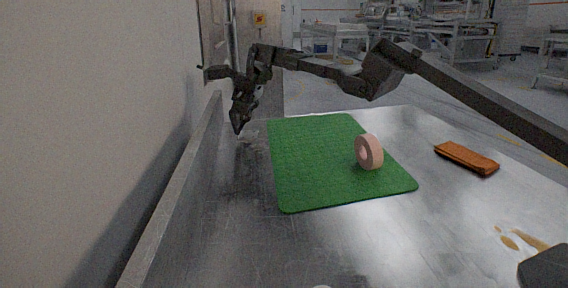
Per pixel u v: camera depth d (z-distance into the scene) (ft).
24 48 0.672
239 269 0.986
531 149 7.330
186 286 0.932
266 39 6.590
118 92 1.092
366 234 1.136
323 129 2.168
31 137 0.678
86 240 0.866
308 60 1.504
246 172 1.590
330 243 1.092
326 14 43.932
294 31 43.062
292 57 1.539
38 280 0.680
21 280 0.630
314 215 1.244
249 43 6.529
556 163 6.670
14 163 0.631
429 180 1.503
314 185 1.452
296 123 2.293
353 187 1.432
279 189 1.419
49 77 0.743
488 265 1.008
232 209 1.286
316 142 1.946
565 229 1.182
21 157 0.649
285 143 1.934
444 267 0.995
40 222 0.695
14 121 0.635
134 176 1.193
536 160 6.790
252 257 1.033
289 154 1.779
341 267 0.990
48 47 0.746
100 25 0.995
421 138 2.013
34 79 0.695
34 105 0.691
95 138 0.927
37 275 0.678
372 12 29.593
